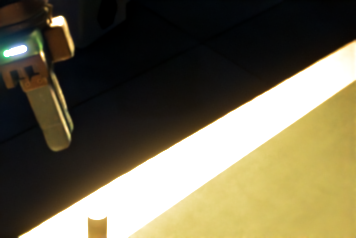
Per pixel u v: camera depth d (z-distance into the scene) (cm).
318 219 77.5
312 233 76.0
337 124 89.3
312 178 82.1
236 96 224.9
